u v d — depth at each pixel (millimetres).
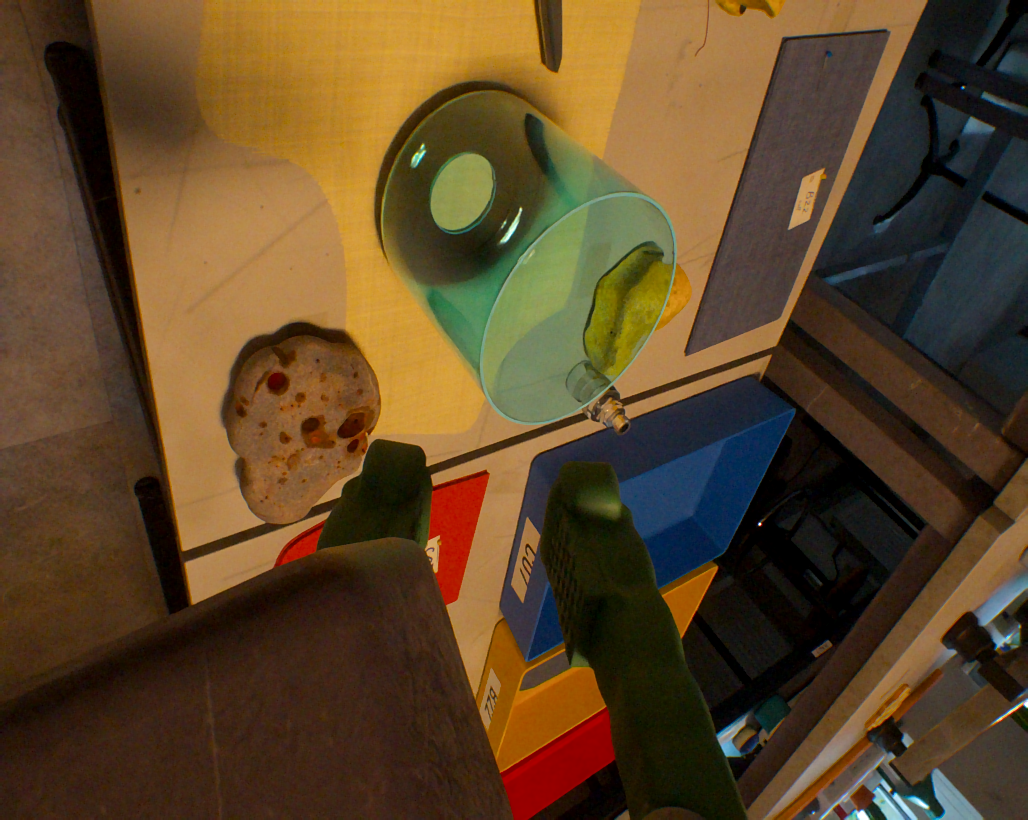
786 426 728
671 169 495
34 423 1121
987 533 622
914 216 2500
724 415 686
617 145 453
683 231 544
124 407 1200
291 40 307
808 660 2074
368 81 337
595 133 436
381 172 369
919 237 2626
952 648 897
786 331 804
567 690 932
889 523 3583
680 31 429
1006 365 3962
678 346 636
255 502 415
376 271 402
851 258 2404
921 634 704
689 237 552
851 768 2093
